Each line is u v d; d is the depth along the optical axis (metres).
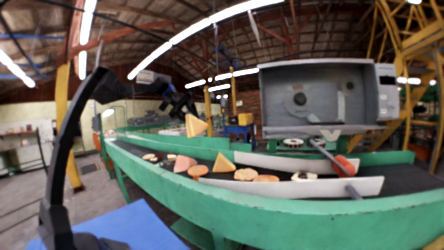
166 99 0.404
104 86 0.149
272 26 3.914
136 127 4.196
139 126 4.323
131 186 1.608
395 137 1.772
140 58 4.789
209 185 0.333
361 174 0.259
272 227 0.206
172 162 0.692
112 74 0.162
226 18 3.721
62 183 0.071
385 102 0.154
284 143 0.590
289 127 0.316
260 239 0.224
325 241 0.139
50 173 0.061
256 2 1.482
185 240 0.775
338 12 1.904
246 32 4.507
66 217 0.055
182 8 2.474
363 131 0.235
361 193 0.172
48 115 1.650
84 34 1.132
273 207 0.211
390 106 0.142
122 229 0.185
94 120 1.136
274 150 0.533
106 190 1.331
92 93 0.137
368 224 0.090
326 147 0.463
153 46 4.499
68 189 0.985
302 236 0.169
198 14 3.054
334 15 2.305
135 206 0.289
